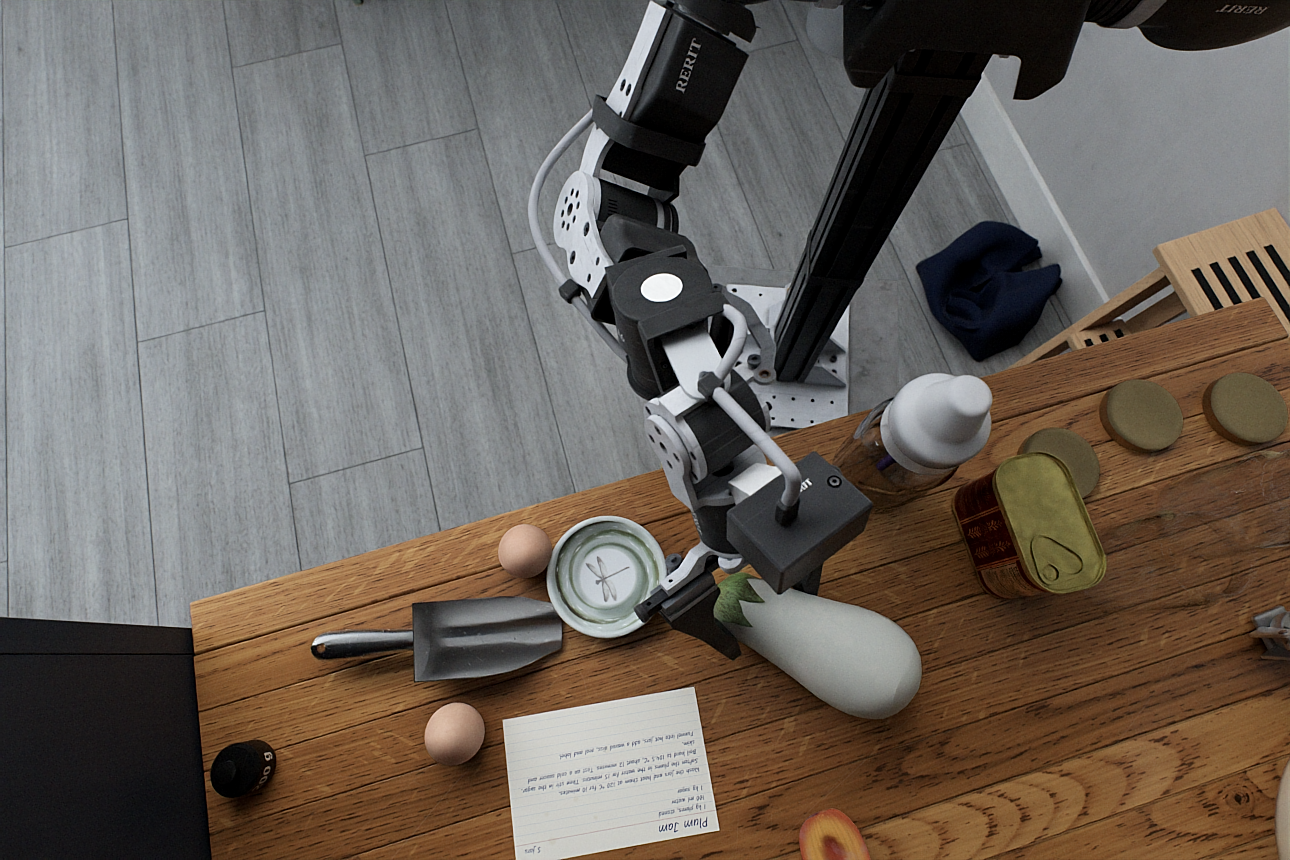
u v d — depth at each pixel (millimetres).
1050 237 1632
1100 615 558
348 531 1494
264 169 1781
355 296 1668
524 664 530
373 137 1811
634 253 476
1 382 1601
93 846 413
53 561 1475
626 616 547
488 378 1603
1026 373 622
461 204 1748
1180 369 623
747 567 570
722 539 441
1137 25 451
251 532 1494
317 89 1859
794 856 506
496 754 527
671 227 543
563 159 1789
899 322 1645
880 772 523
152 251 1707
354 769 524
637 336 427
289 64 1885
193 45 1906
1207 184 1244
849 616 495
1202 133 1228
